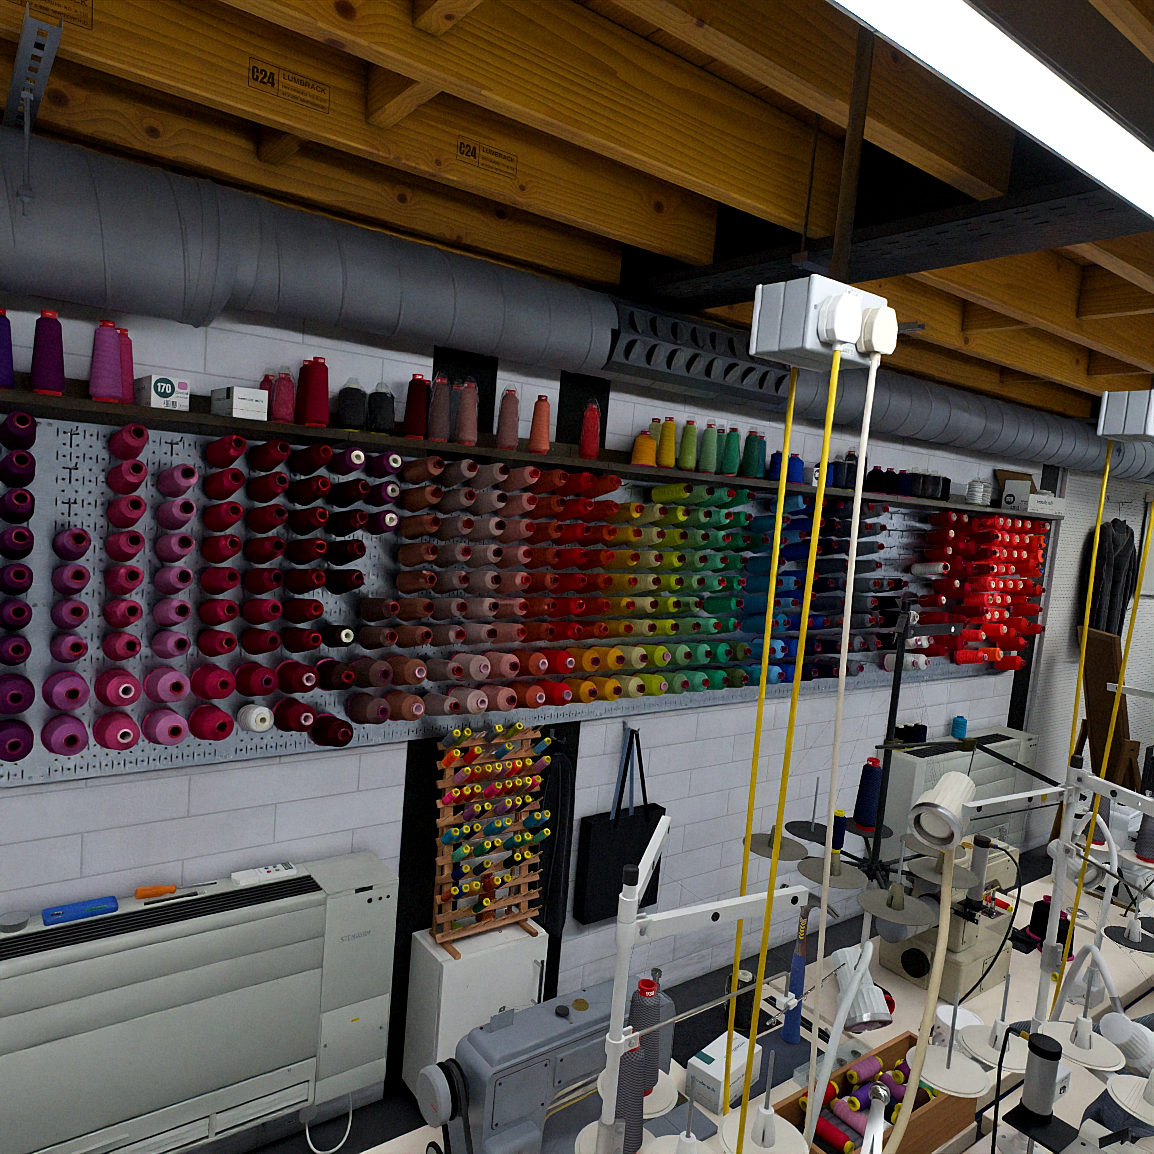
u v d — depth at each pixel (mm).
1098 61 699
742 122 1664
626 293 2593
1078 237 1635
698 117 1596
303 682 2099
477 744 2525
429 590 2431
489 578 2362
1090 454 4090
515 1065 1298
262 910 2071
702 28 1103
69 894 1996
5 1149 1806
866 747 3903
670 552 2808
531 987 2614
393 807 2477
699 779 3252
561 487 2584
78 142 1777
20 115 1529
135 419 1948
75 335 1858
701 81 1590
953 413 3315
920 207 1819
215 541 1955
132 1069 1940
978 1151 1517
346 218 2127
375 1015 2300
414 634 2260
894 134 1361
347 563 2196
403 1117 2520
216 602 1969
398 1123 2495
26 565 1718
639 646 2914
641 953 3185
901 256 1839
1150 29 1034
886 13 608
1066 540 4779
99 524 1914
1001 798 1360
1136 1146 1135
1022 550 4277
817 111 1301
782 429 3278
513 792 2607
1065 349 3341
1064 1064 1813
